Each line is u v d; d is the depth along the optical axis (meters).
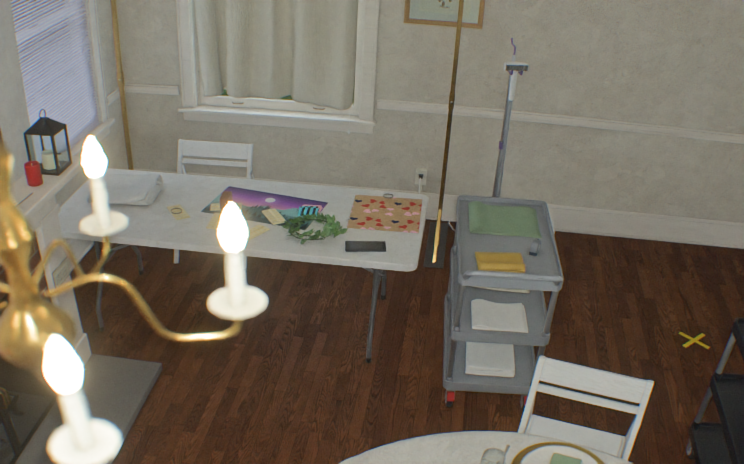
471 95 5.033
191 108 5.280
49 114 4.331
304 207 4.159
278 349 4.255
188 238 3.856
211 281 4.791
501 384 3.833
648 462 3.603
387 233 3.978
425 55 4.917
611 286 4.923
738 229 5.327
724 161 5.067
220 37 4.614
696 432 3.558
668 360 4.287
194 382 3.985
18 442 3.364
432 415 3.856
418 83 5.029
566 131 5.094
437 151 5.288
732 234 5.355
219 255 5.051
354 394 3.968
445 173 4.959
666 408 3.940
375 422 3.798
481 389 3.813
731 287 4.962
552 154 5.199
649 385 2.977
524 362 3.987
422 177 5.334
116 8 4.951
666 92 4.854
